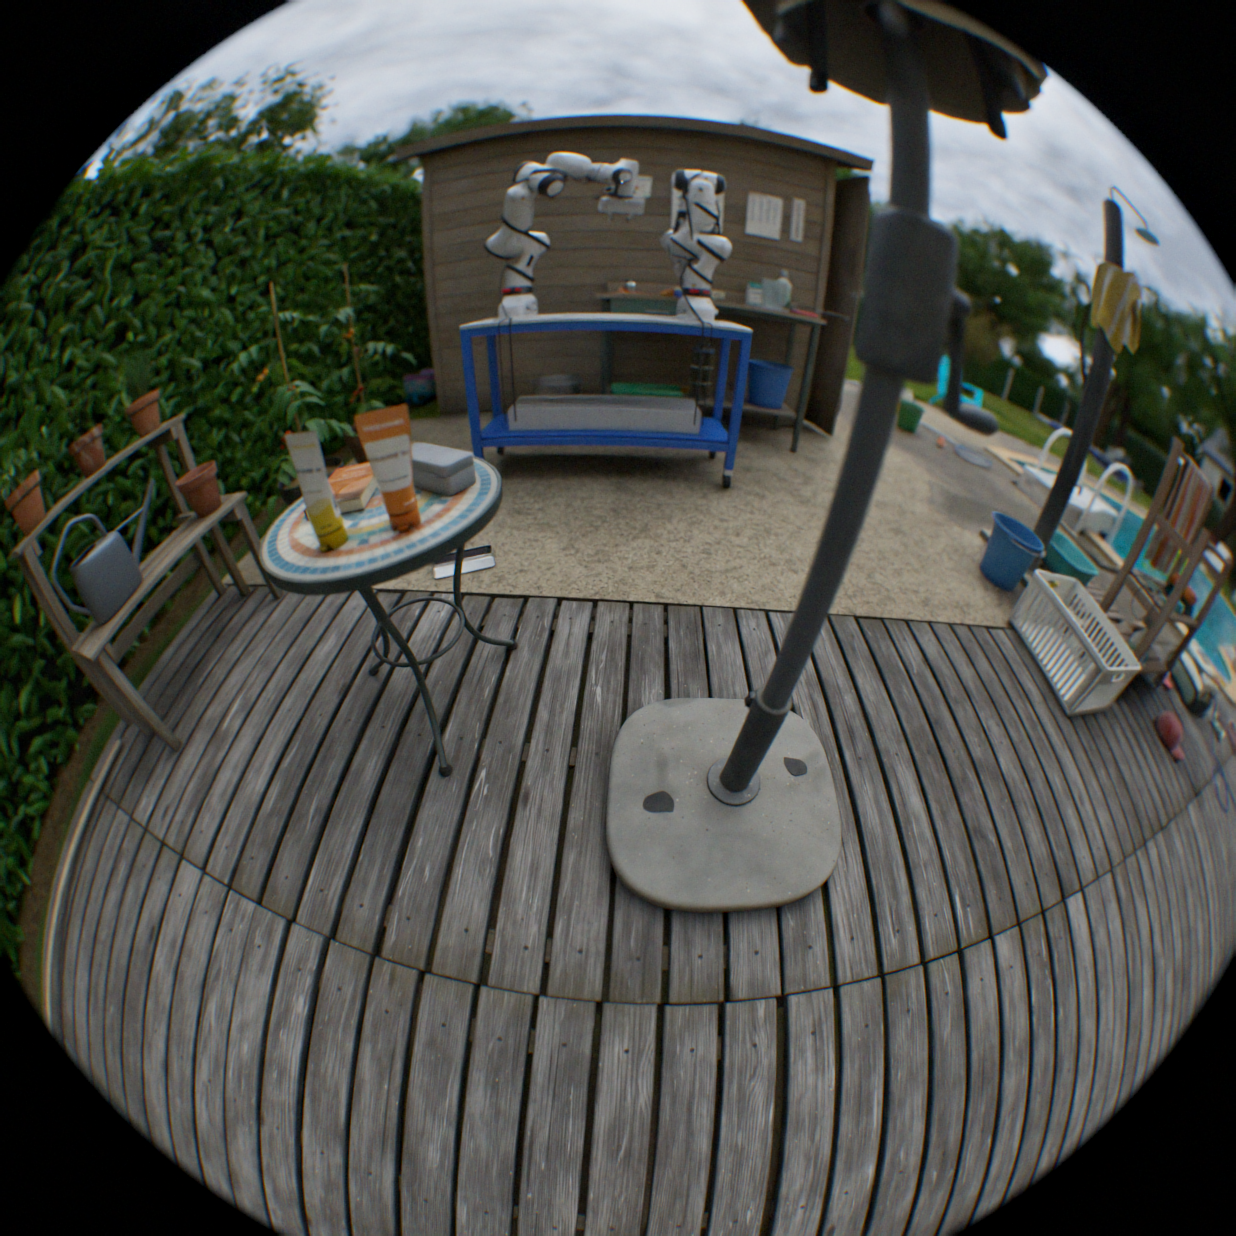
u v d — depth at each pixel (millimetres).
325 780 774
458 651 1081
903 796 777
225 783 715
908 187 155
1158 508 648
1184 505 568
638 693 999
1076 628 866
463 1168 235
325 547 526
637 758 807
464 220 1783
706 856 653
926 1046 362
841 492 357
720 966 559
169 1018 235
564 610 1206
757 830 675
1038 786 732
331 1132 217
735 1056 430
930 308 214
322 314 1824
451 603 897
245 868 583
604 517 1610
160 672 929
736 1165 257
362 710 922
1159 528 723
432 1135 280
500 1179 229
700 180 1076
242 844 622
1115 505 3740
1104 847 532
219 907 497
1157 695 878
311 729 868
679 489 1814
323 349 1949
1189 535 622
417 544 542
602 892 664
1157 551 788
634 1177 252
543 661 1086
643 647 1109
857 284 1858
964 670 1051
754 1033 460
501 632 1136
